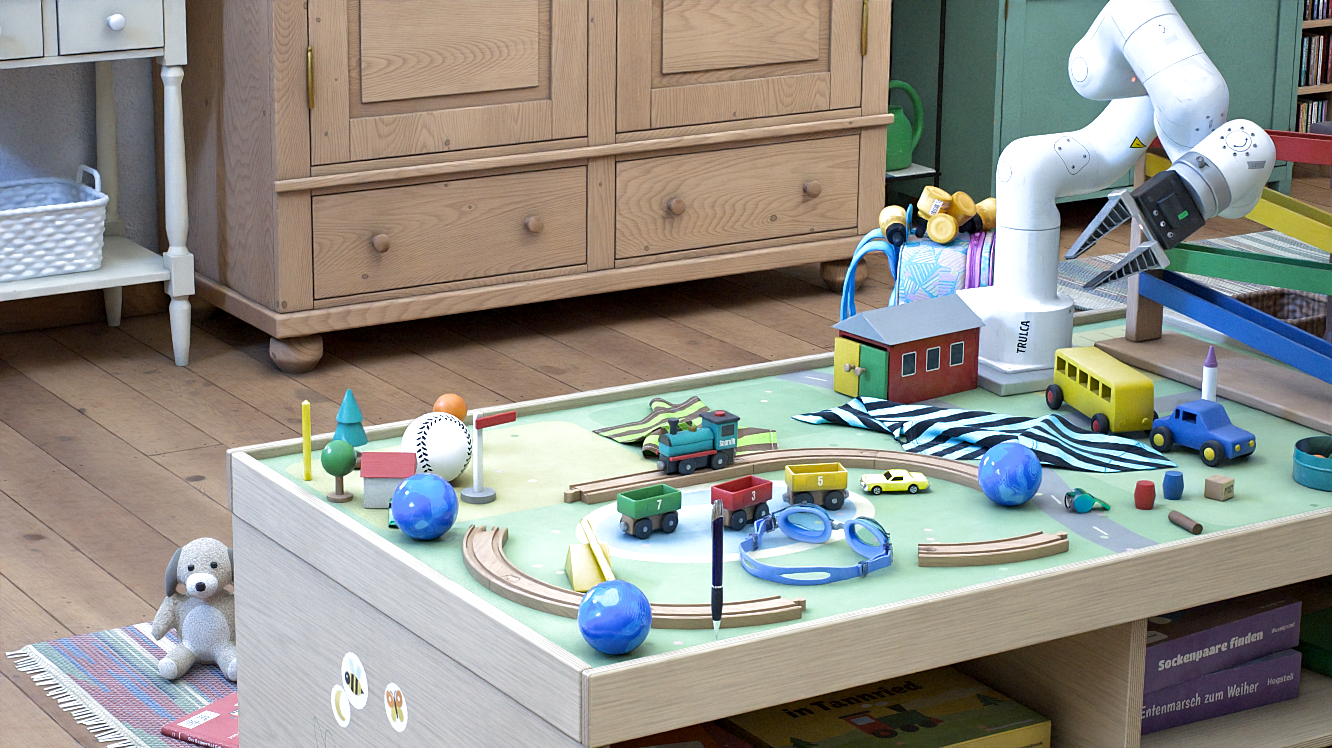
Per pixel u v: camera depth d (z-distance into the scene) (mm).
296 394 5395
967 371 3577
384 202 5510
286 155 5376
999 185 3608
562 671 2661
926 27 6677
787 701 2753
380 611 2987
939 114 6575
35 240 5417
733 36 5855
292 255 5431
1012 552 2968
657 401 3476
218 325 5869
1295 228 3478
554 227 5729
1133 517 3117
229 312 5615
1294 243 6668
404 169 5504
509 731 2776
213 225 5657
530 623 2784
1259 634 3286
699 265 5922
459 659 2838
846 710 3131
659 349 5737
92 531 4626
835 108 6032
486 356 5667
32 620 4239
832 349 5751
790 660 2743
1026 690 3173
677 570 2935
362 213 5490
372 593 2987
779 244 6036
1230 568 3036
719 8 5821
